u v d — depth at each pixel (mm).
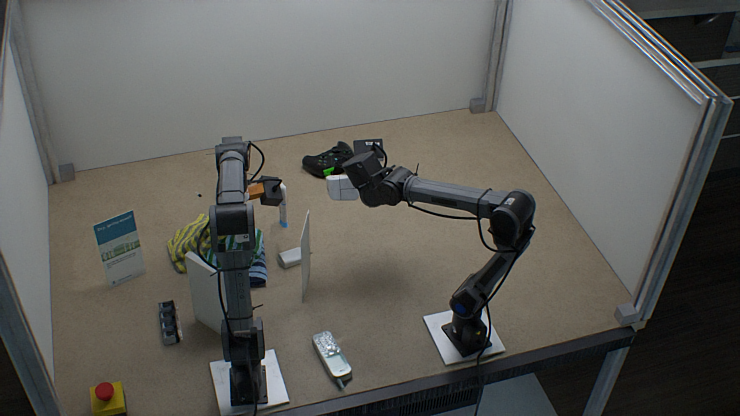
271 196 1877
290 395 1715
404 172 1695
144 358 1775
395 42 2300
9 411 2670
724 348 2962
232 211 1504
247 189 1891
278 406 1692
